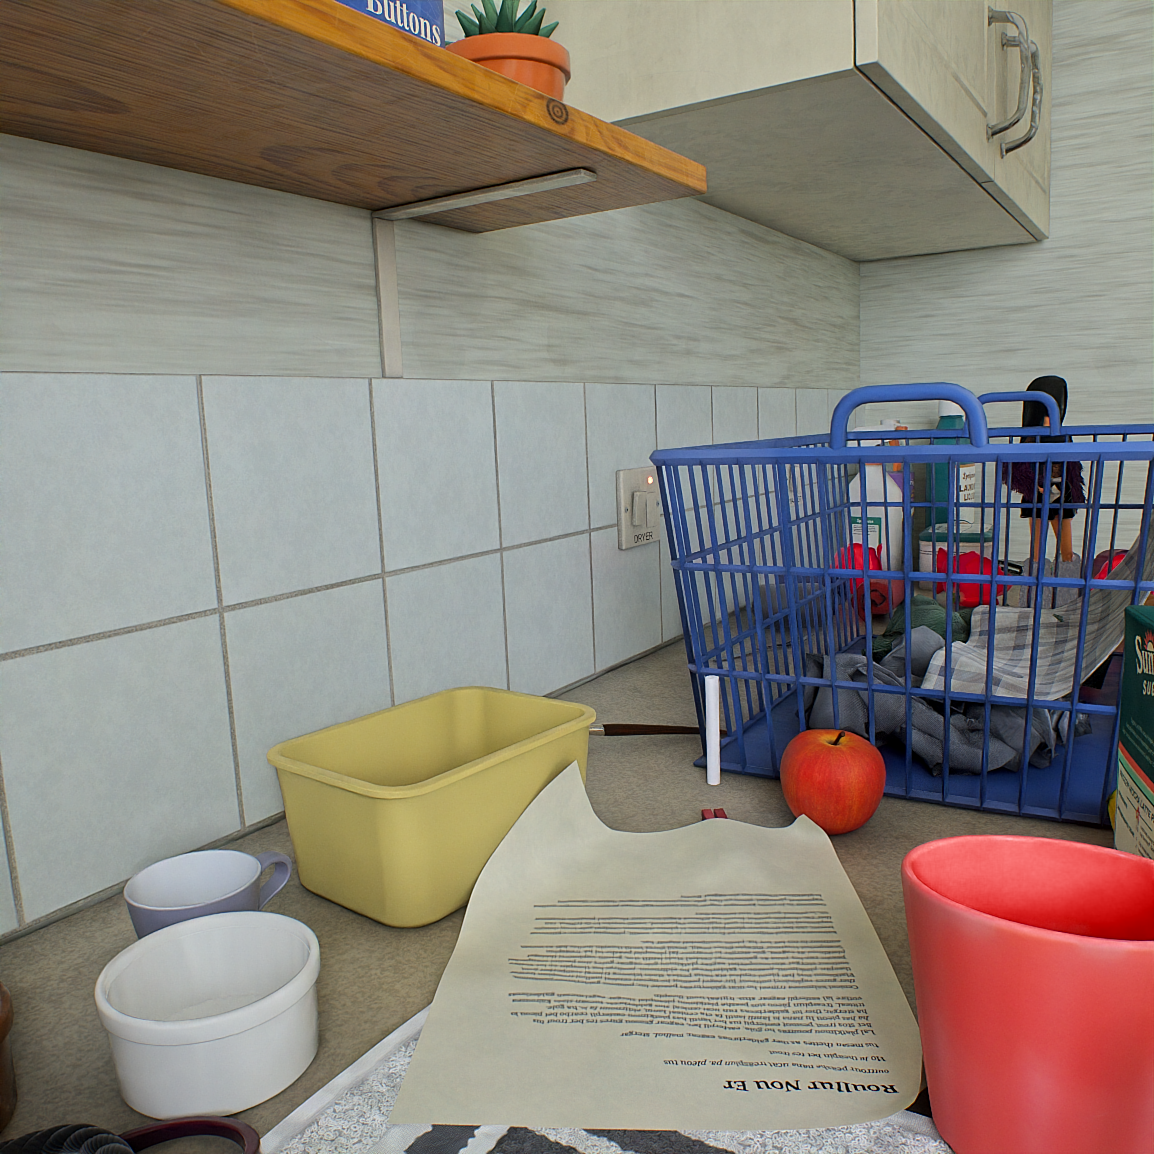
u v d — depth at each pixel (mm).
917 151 1006
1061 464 1096
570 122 572
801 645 964
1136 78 1492
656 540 1120
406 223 775
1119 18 1491
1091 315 1579
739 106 841
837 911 523
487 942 507
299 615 692
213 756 636
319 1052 421
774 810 664
